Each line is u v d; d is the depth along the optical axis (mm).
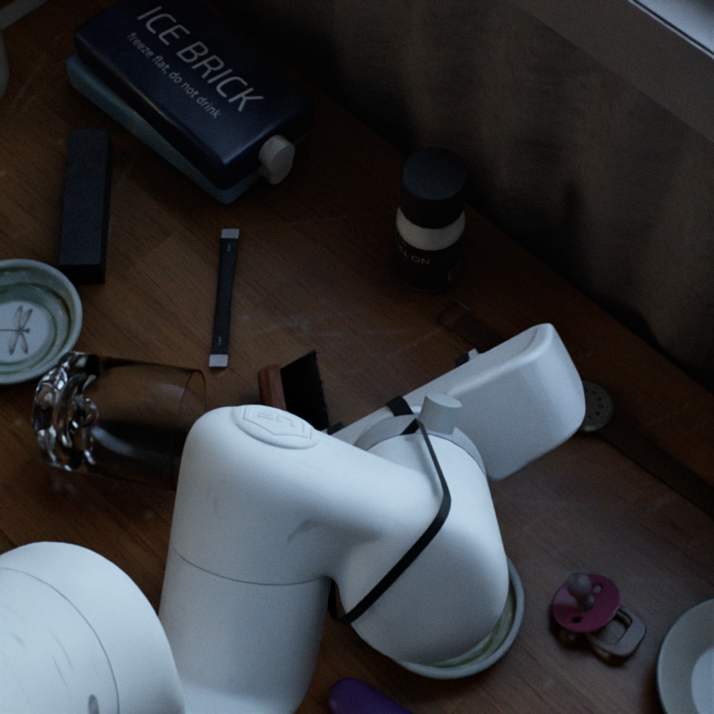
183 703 535
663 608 907
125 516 938
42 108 1100
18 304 1006
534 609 907
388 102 1092
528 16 872
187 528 633
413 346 998
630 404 976
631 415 972
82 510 941
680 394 979
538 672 887
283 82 1029
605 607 885
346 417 972
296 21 1098
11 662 452
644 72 819
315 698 880
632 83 833
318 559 630
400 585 628
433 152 944
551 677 886
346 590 635
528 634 899
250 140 1005
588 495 944
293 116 1018
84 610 489
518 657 892
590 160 938
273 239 1041
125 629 499
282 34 1116
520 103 938
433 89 1006
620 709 876
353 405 976
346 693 863
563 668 888
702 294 929
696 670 879
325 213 1052
